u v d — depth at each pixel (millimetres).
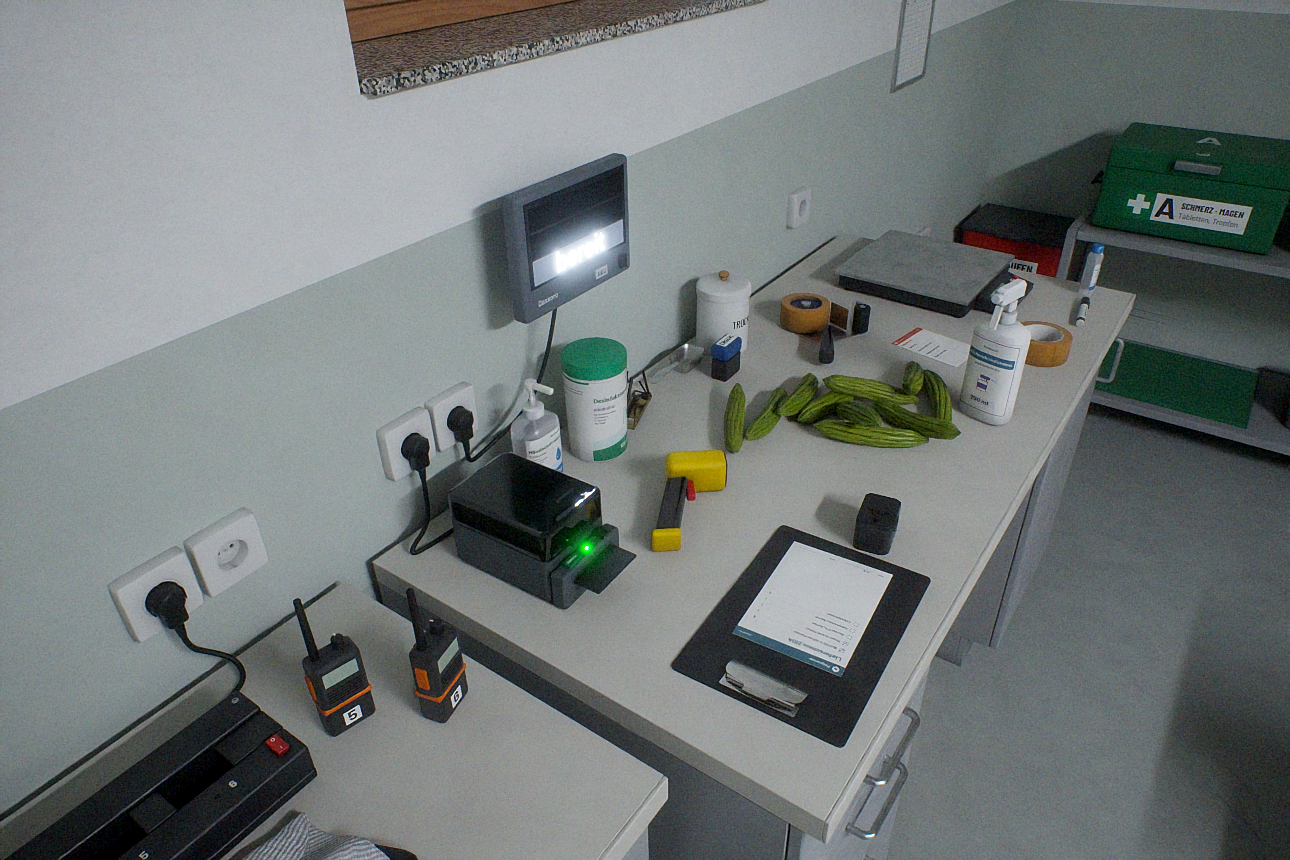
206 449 1031
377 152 1100
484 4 1420
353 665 990
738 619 1164
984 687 2169
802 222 2145
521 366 1461
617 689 1072
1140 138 2806
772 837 993
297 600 927
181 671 1096
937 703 2130
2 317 816
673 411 1612
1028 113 3276
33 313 837
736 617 1167
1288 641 2278
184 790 936
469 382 1368
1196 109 2968
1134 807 1890
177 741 949
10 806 967
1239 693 2140
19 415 854
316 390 1134
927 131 2748
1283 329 3111
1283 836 1828
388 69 1082
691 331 1899
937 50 2604
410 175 1153
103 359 903
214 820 877
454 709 1042
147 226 898
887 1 2209
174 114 887
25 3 758
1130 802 1900
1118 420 3178
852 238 2330
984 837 1838
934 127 2791
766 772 971
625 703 1054
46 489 896
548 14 1454
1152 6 2911
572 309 1528
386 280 1173
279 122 981
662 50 1514
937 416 1537
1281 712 2091
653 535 1260
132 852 849
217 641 1127
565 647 1131
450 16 1372
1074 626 2335
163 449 987
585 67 1366
